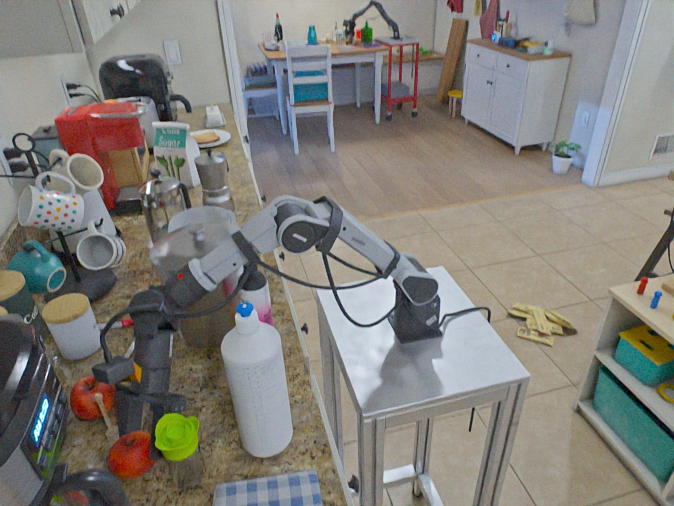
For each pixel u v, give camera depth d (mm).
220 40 2467
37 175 998
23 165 1281
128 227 1411
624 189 3588
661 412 1498
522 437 1816
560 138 4146
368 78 5709
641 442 1623
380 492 941
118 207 1461
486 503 1075
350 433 1856
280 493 687
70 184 982
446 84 5656
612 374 1793
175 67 2475
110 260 1071
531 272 2723
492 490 1052
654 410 1512
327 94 4295
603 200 3447
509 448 982
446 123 5061
